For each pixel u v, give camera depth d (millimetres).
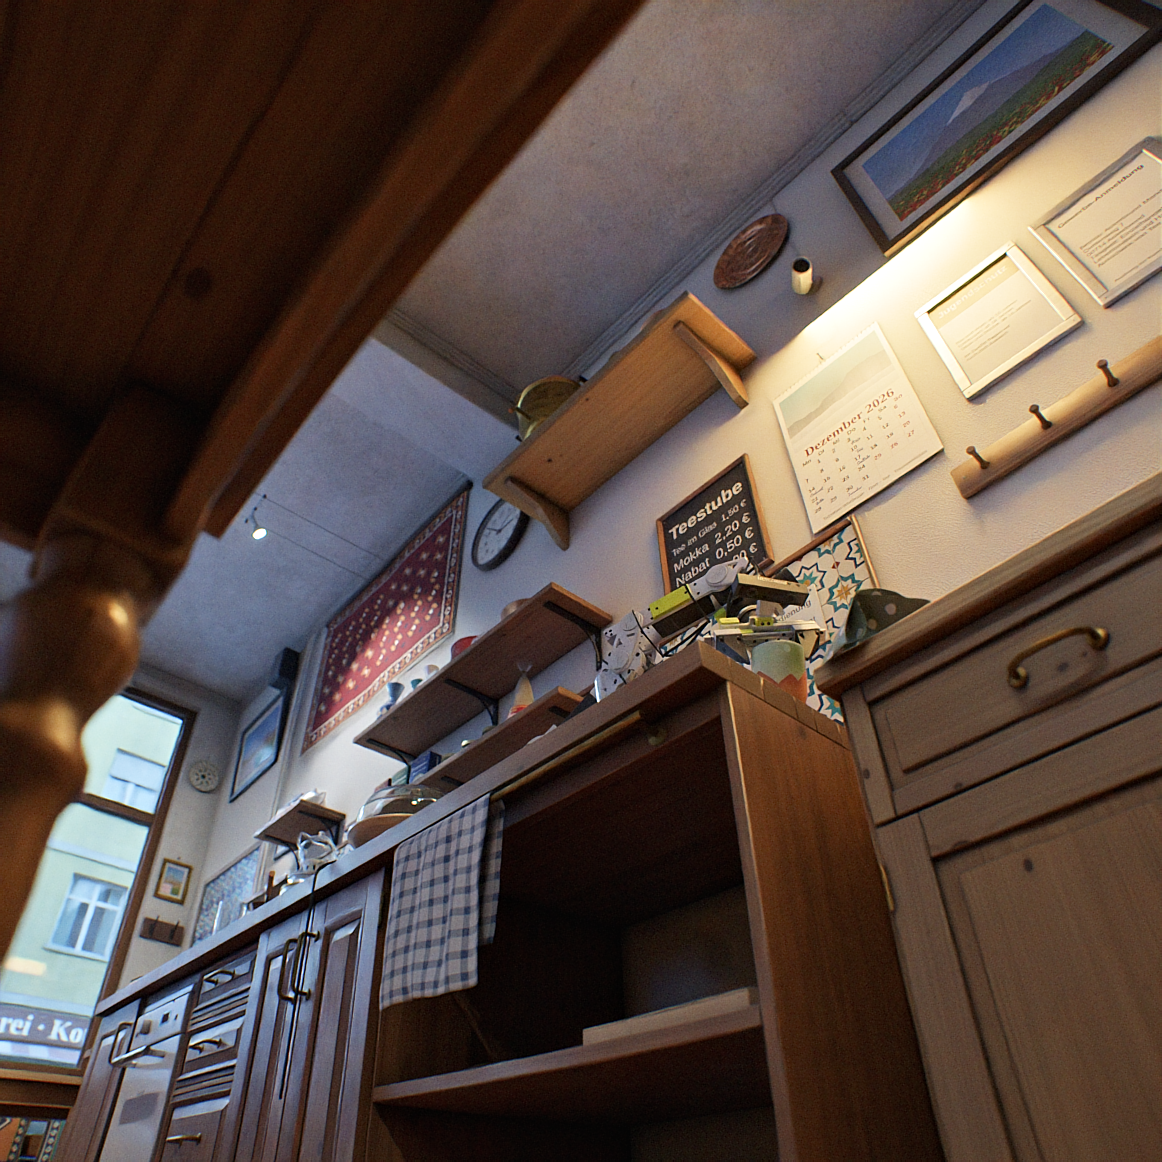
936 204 1841
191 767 4467
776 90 2308
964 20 2117
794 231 2341
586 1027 1458
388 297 452
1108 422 1285
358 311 458
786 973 742
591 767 1072
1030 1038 649
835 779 1014
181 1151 1543
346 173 395
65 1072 2603
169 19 336
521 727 1995
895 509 1587
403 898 1165
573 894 1488
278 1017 1430
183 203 402
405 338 2896
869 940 876
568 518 2637
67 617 383
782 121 2381
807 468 1832
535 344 3021
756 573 1330
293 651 4311
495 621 2727
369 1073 1142
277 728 4043
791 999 727
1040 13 1828
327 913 1448
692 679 946
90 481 427
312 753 3573
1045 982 660
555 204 2595
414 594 3373
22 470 458
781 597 1301
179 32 340
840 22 2160
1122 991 612
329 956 1375
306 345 354
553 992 1450
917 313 1755
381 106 370
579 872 1402
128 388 479
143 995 2183
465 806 1194
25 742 341
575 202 2591
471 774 2179
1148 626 721
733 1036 742
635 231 2674
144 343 467
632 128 2401
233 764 4558
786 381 2052
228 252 425
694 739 1054
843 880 902
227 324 460
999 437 1455
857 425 1762
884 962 875
